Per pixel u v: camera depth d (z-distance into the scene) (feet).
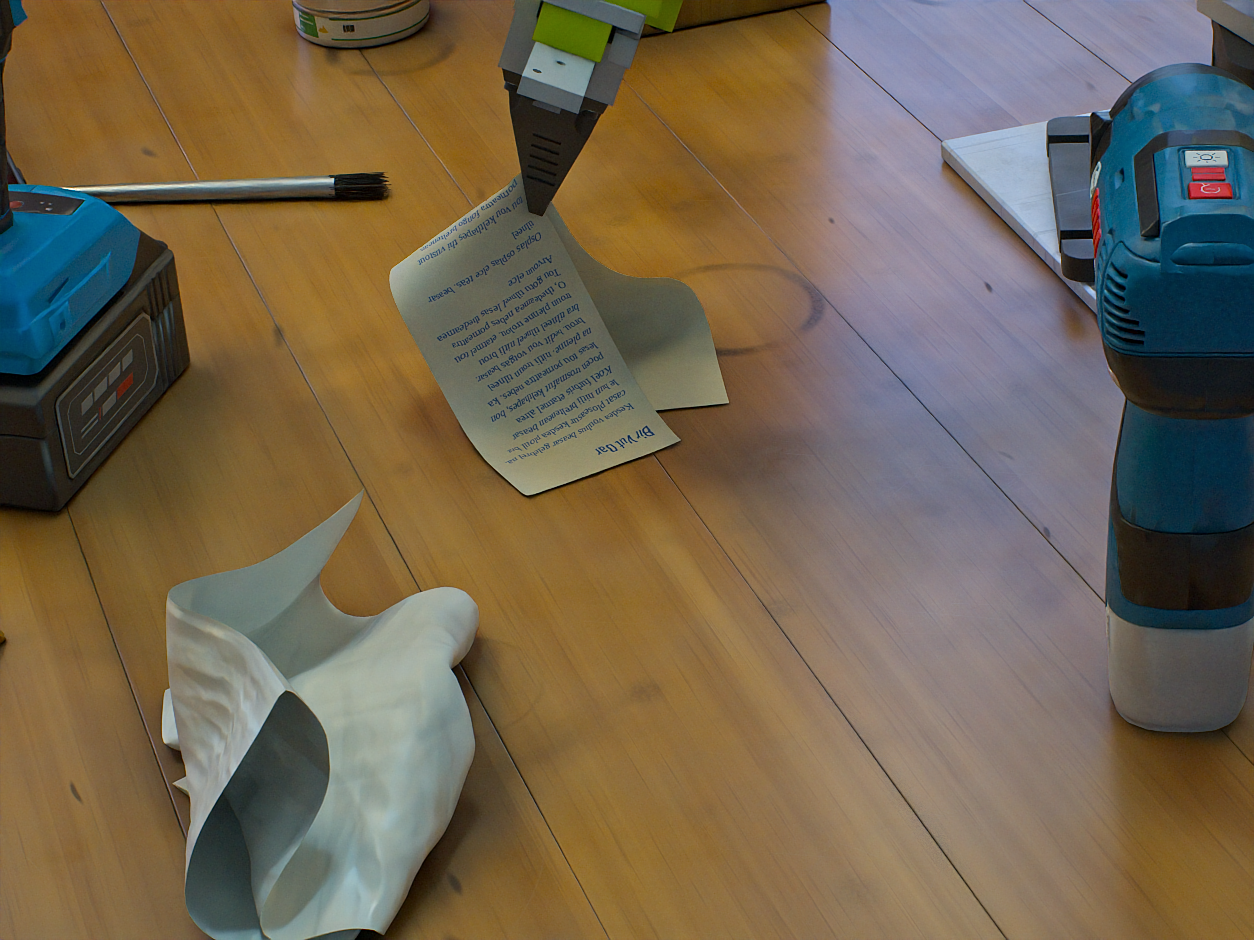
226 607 2.793
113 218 3.321
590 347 3.346
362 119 4.147
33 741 2.886
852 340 3.499
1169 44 4.211
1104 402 3.337
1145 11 4.321
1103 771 2.744
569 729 2.852
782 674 2.911
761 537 3.132
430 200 3.904
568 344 3.339
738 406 3.378
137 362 3.398
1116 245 2.474
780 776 2.767
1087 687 2.861
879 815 2.707
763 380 3.428
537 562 3.115
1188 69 2.698
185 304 3.683
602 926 2.595
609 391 3.349
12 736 2.896
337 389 3.469
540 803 2.752
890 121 4.036
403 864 2.607
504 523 3.187
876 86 4.142
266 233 3.846
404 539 3.171
